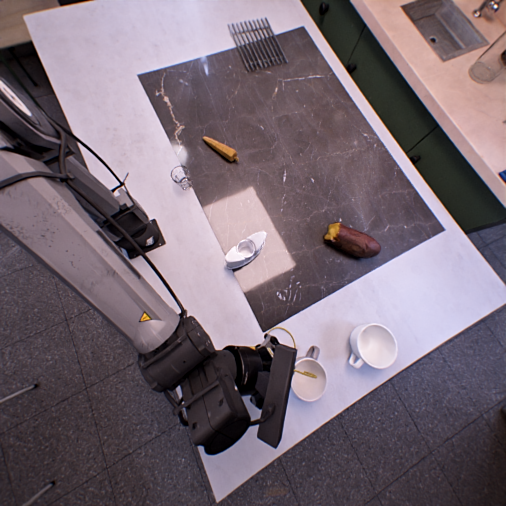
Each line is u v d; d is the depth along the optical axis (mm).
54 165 255
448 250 627
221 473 458
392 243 615
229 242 575
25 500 1049
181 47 722
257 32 767
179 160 621
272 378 304
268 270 566
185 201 595
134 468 1107
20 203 164
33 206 167
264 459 470
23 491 1057
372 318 562
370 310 566
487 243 1585
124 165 605
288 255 581
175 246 563
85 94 648
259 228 592
